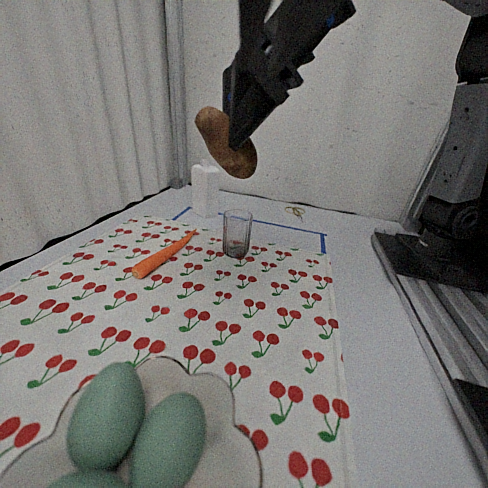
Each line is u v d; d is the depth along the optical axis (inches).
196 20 28.28
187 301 15.56
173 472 6.70
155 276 17.50
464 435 10.14
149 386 9.61
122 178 27.32
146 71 27.18
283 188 34.60
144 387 9.52
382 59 25.63
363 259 22.51
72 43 18.55
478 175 15.40
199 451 7.35
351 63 26.23
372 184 31.10
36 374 10.71
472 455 9.53
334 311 15.97
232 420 8.35
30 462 7.02
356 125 29.13
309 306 16.18
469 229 17.23
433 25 23.18
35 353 11.56
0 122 15.40
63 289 15.50
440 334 13.06
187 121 34.67
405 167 29.28
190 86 32.10
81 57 19.43
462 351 12.27
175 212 28.27
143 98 27.40
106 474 6.60
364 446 9.47
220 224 26.47
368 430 9.98
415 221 29.15
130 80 25.49
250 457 7.53
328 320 15.20
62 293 15.18
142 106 27.62
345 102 28.09
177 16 27.11
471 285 16.95
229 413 8.58
